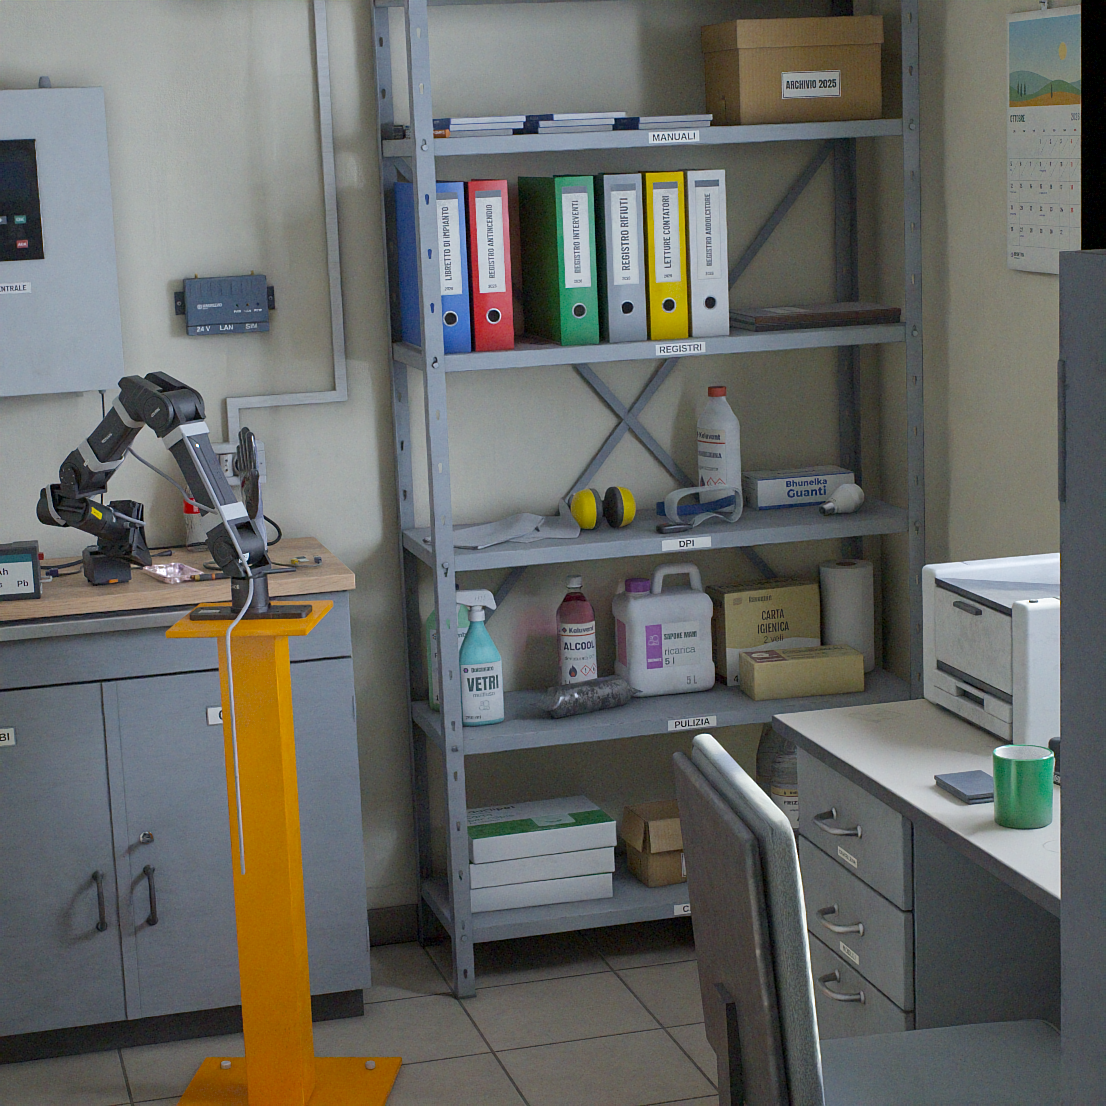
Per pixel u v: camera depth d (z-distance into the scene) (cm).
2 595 423.6
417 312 457.5
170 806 437.0
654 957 484.2
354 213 472.3
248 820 404.2
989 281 450.6
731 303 495.8
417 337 459.6
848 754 351.7
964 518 470.7
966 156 455.6
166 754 435.2
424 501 485.6
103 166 439.5
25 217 436.5
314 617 398.7
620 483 495.9
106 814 434.1
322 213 470.6
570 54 478.3
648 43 482.1
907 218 463.1
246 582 398.5
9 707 426.3
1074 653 84.0
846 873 360.2
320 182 469.5
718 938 292.1
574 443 491.9
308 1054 416.8
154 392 400.1
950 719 369.5
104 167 439.6
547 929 468.3
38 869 432.5
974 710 360.8
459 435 485.3
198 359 469.0
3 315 439.2
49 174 437.2
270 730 400.9
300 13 463.1
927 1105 293.5
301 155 467.7
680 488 499.5
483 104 475.4
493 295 448.6
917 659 479.2
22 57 451.0
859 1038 316.4
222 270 467.3
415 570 486.1
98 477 417.4
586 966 480.7
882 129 459.2
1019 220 433.6
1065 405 83.1
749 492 491.5
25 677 426.2
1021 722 346.2
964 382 465.2
